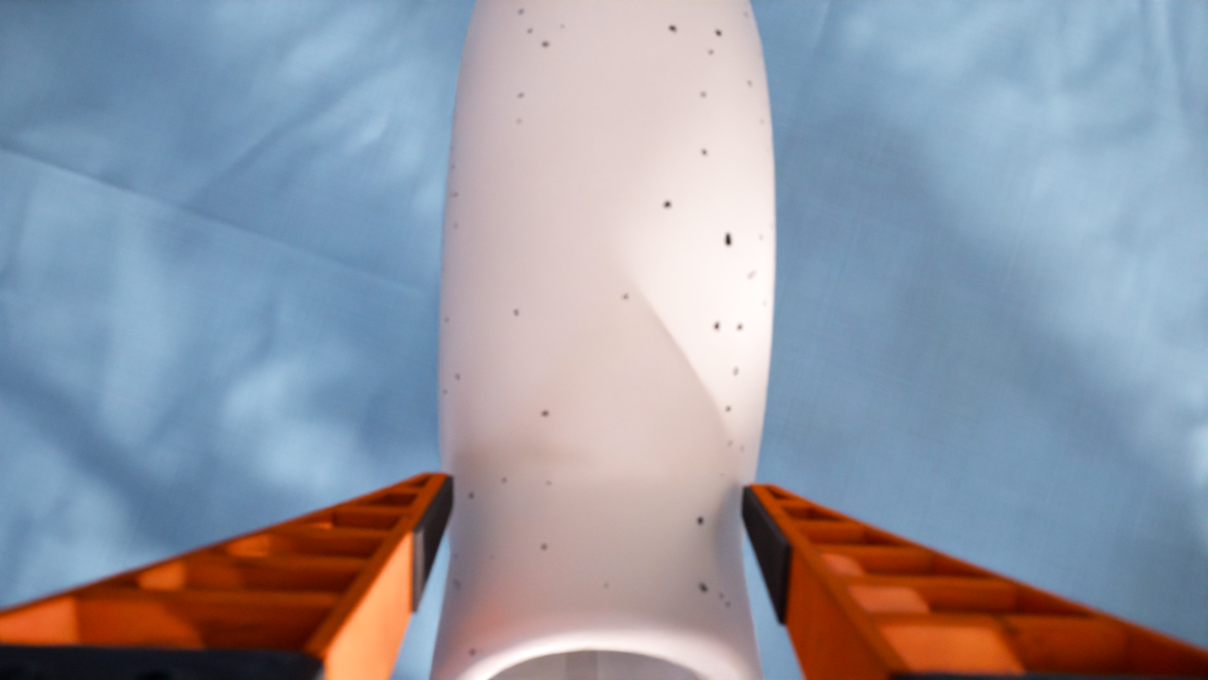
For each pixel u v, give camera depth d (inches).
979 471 17.18
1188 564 17.03
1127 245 17.60
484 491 5.35
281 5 18.01
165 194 17.65
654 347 5.01
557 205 5.02
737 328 5.26
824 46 17.96
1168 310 17.48
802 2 18.05
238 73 17.88
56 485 17.11
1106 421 17.28
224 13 18.00
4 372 17.31
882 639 3.18
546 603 4.41
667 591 4.53
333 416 17.25
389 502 4.96
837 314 17.46
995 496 17.14
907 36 17.99
